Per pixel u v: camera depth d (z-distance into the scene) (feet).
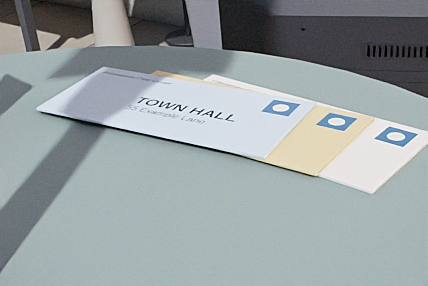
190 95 2.256
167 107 2.194
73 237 1.694
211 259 1.584
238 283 1.508
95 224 1.733
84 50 2.739
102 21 7.757
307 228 1.656
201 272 1.548
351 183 1.788
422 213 1.673
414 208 1.692
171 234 1.675
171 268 1.567
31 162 2.019
